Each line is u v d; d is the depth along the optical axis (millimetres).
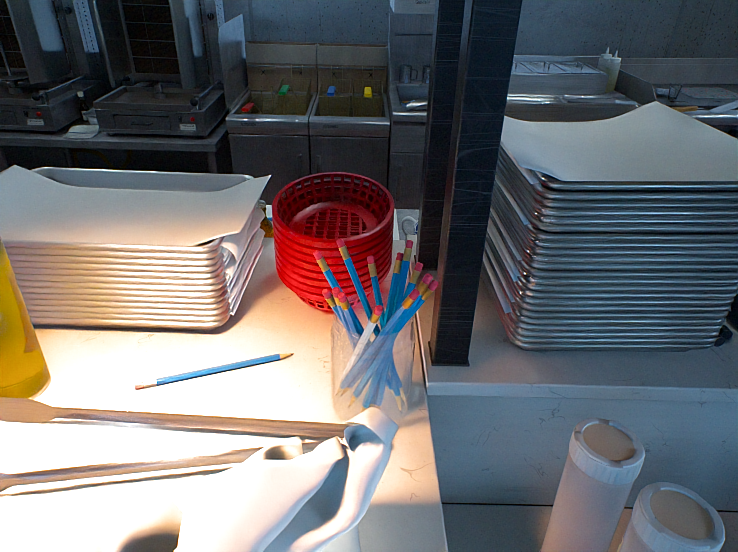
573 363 636
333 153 2735
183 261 620
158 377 614
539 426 655
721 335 681
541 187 546
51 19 2807
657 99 2842
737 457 679
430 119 704
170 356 646
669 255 571
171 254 616
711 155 624
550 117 808
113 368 626
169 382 604
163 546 398
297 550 386
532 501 723
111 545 370
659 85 3149
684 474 695
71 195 782
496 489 712
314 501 422
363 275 679
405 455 526
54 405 575
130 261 621
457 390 606
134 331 687
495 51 456
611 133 750
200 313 654
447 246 549
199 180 812
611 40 3225
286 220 752
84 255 619
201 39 2862
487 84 470
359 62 3078
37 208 737
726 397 610
